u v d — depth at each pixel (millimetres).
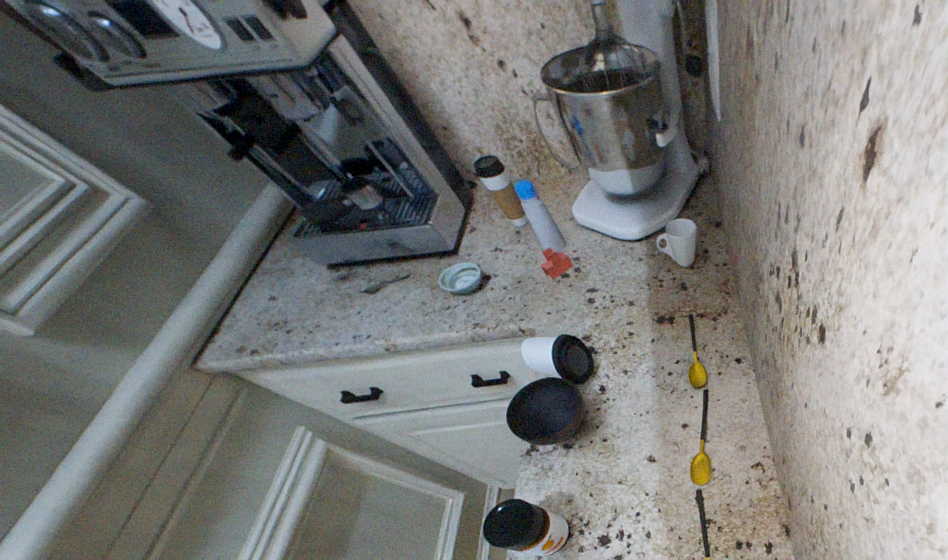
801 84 197
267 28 406
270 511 657
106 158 529
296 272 667
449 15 568
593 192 699
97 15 382
